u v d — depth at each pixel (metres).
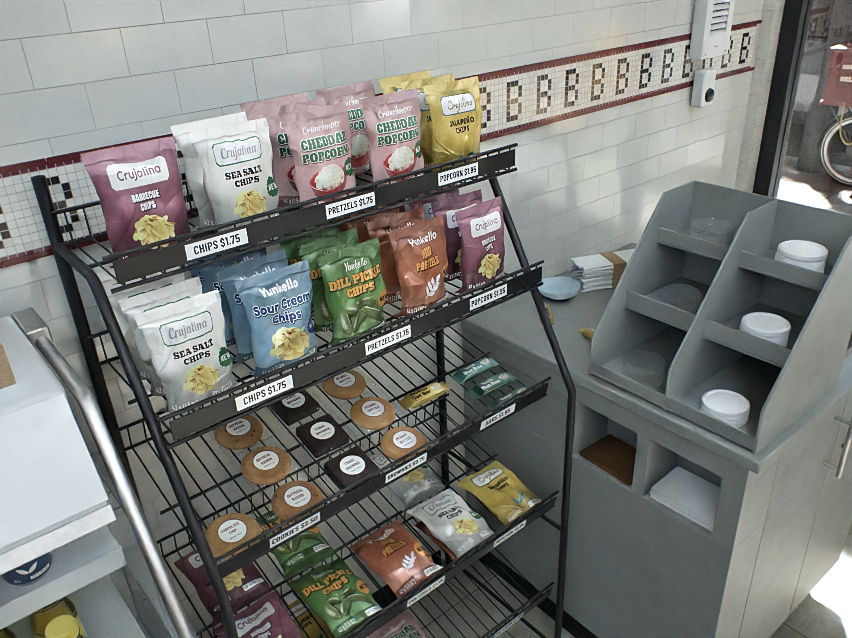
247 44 1.338
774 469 1.491
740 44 2.389
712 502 1.581
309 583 1.490
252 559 1.235
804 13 2.395
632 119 2.158
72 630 1.004
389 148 1.325
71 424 0.992
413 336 1.328
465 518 1.642
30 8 1.105
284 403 1.503
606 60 1.989
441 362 1.919
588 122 2.033
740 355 1.675
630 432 1.789
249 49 1.344
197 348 1.131
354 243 1.370
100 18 1.170
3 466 0.941
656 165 2.318
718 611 1.580
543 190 2.007
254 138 1.162
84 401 1.003
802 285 1.423
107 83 1.209
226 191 1.145
